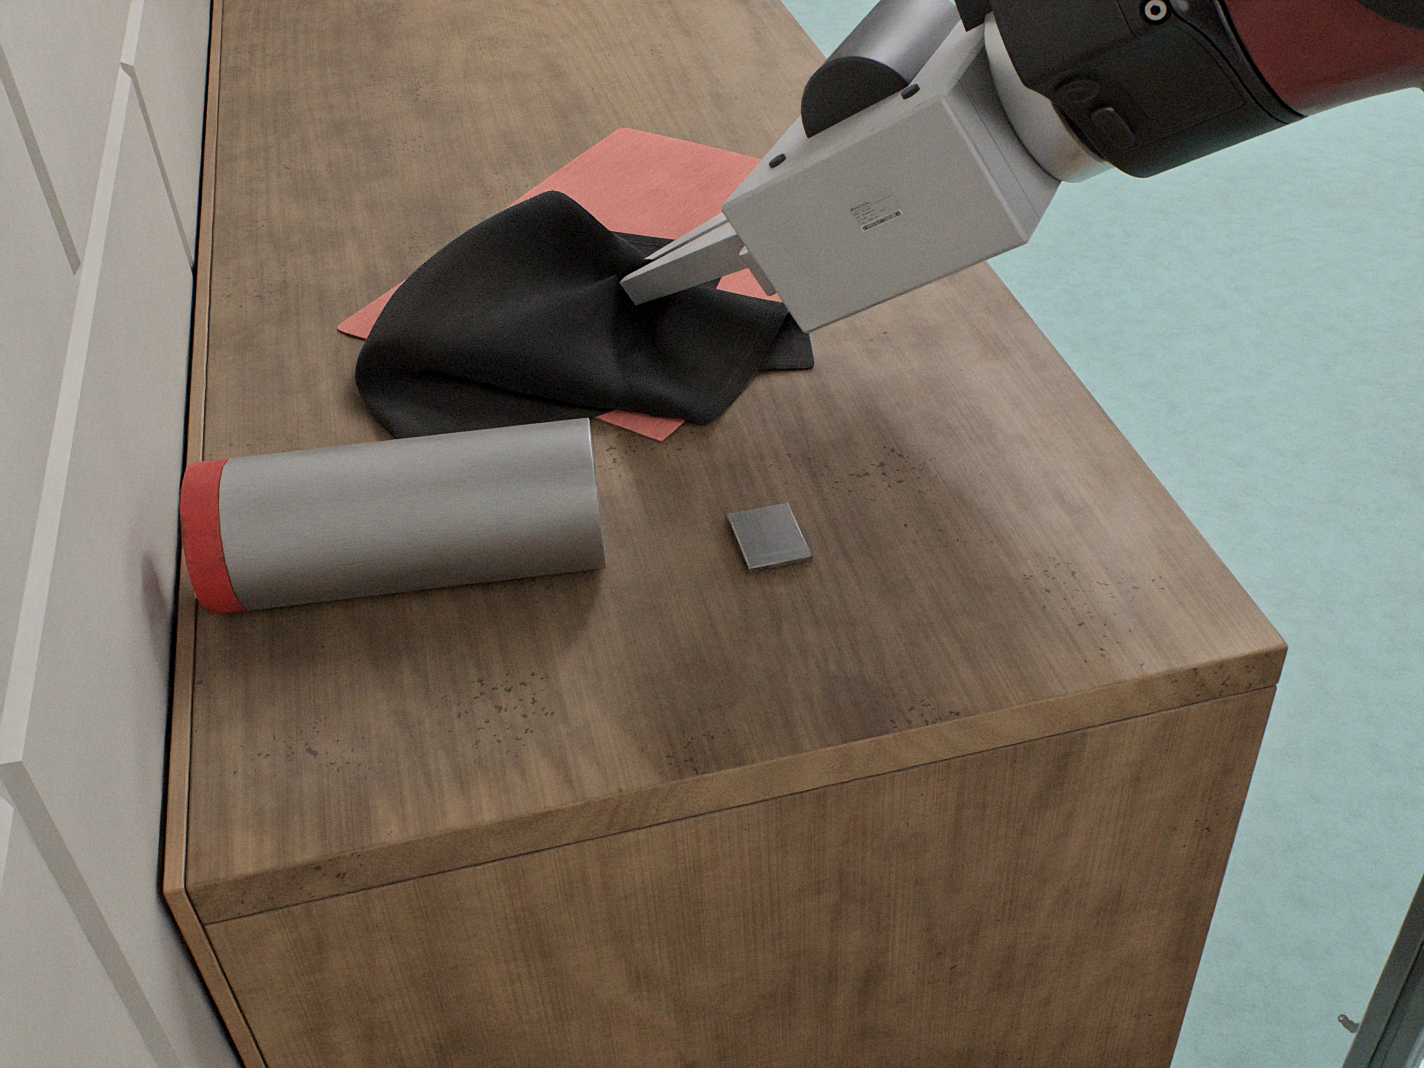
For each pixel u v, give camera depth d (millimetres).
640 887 456
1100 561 493
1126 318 2668
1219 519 2227
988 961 530
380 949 444
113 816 386
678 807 436
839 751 438
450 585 485
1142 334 2625
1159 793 491
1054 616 474
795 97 788
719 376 581
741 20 876
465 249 591
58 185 458
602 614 485
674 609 485
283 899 420
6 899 299
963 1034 558
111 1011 352
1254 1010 1598
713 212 691
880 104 461
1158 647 461
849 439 552
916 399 569
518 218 594
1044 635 467
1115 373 2536
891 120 436
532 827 426
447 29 888
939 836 476
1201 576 485
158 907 412
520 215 595
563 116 784
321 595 477
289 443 567
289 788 434
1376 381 2481
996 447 544
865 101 468
